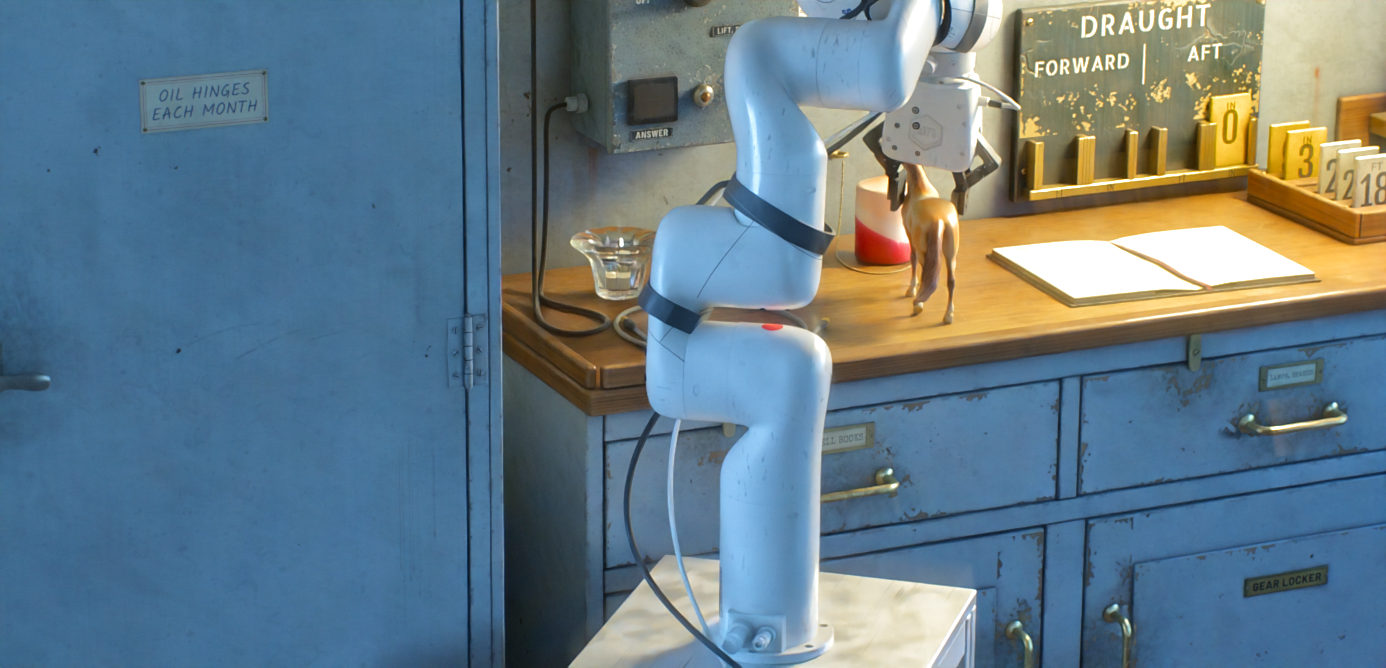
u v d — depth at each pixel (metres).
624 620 3.384
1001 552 3.778
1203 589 3.902
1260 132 4.289
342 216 3.264
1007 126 4.133
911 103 3.707
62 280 3.166
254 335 3.258
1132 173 4.183
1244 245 3.999
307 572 3.347
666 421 3.559
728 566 3.290
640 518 3.576
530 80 3.856
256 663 3.350
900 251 3.940
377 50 3.234
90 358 3.197
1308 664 3.993
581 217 3.927
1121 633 3.875
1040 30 4.098
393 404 3.338
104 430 3.221
